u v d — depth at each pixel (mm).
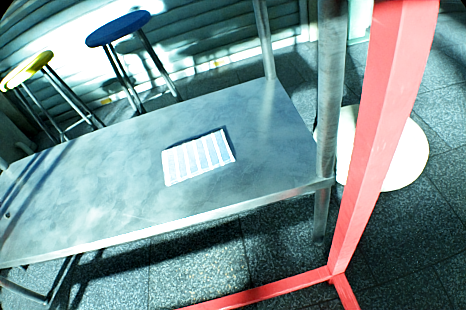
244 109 763
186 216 550
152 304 834
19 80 891
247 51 1858
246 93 819
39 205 700
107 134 863
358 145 281
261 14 672
